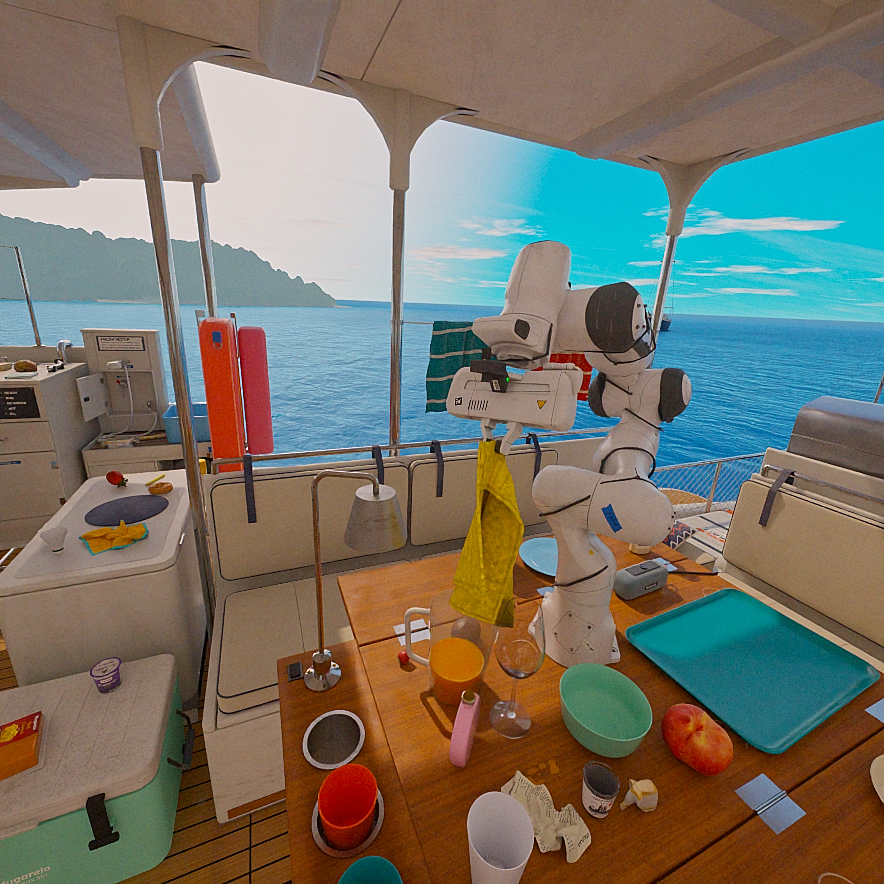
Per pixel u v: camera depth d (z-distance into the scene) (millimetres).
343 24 999
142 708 1109
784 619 984
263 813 1203
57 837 932
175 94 1386
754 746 678
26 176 2494
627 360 779
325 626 1270
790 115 1320
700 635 933
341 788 580
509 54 1082
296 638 1220
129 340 2814
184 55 1077
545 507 811
